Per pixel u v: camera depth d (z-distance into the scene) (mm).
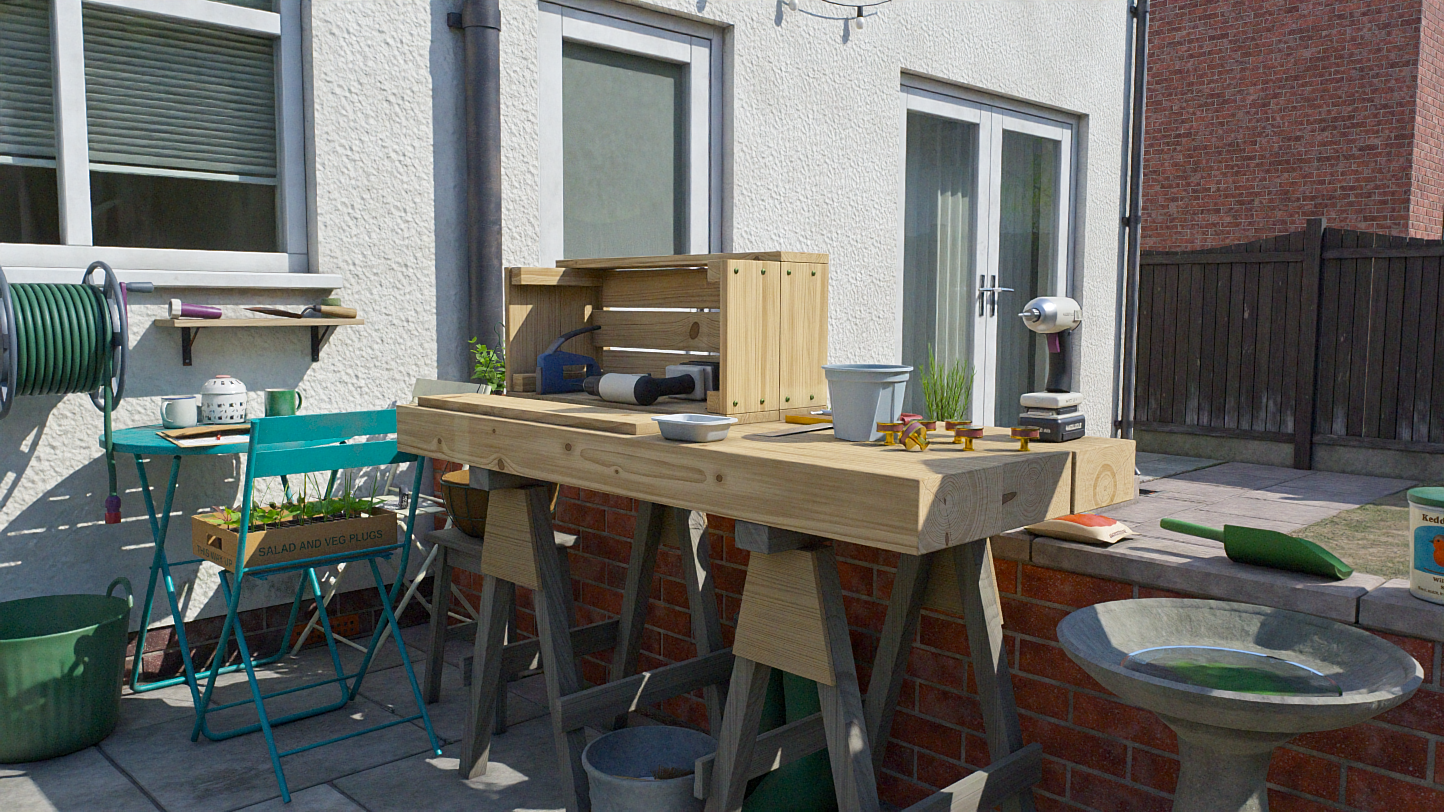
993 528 1547
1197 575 1809
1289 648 1574
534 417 2065
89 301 2586
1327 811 1700
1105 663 1380
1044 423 1796
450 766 2498
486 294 3549
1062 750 2017
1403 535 5494
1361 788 1664
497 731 2675
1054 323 1774
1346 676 1470
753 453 1647
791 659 1692
